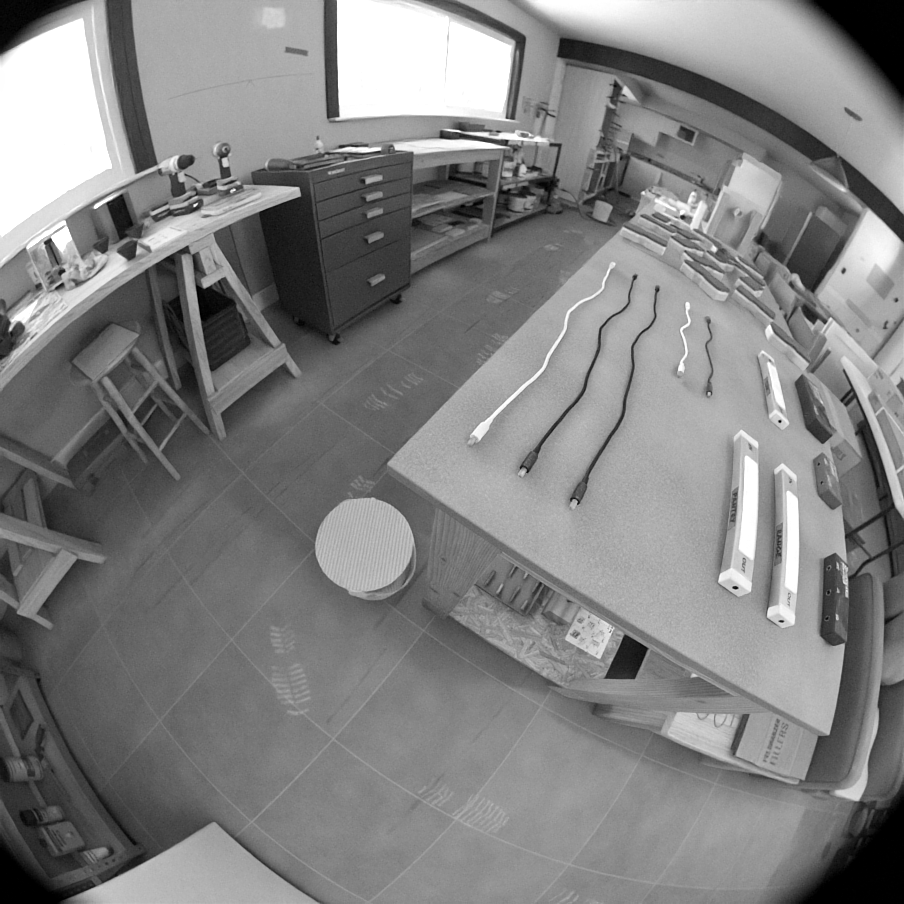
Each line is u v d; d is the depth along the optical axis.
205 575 0.997
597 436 0.338
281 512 1.164
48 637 0.692
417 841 0.567
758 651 0.200
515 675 0.897
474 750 0.758
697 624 0.225
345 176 1.030
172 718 0.689
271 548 1.084
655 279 0.610
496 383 0.371
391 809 0.632
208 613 0.925
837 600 0.193
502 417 0.344
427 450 0.316
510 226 2.902
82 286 0.571
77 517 1.025
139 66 0.421
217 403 1.183
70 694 0.598
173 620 0.886
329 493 1.220
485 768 0.723
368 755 0.734
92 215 0.665
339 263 1.306
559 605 0.809
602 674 0.753
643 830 0.521
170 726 0.670
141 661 0.774
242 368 1.227
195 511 1.128
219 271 0.863
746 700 0.239
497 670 0.907
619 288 0.548
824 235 2.492
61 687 0.598
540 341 0.422
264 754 0.690
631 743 0.735
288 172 0.942
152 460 1.236
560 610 0.801
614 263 0.601
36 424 0.903
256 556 1.062
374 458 1.316
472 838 0.576
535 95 2.480
